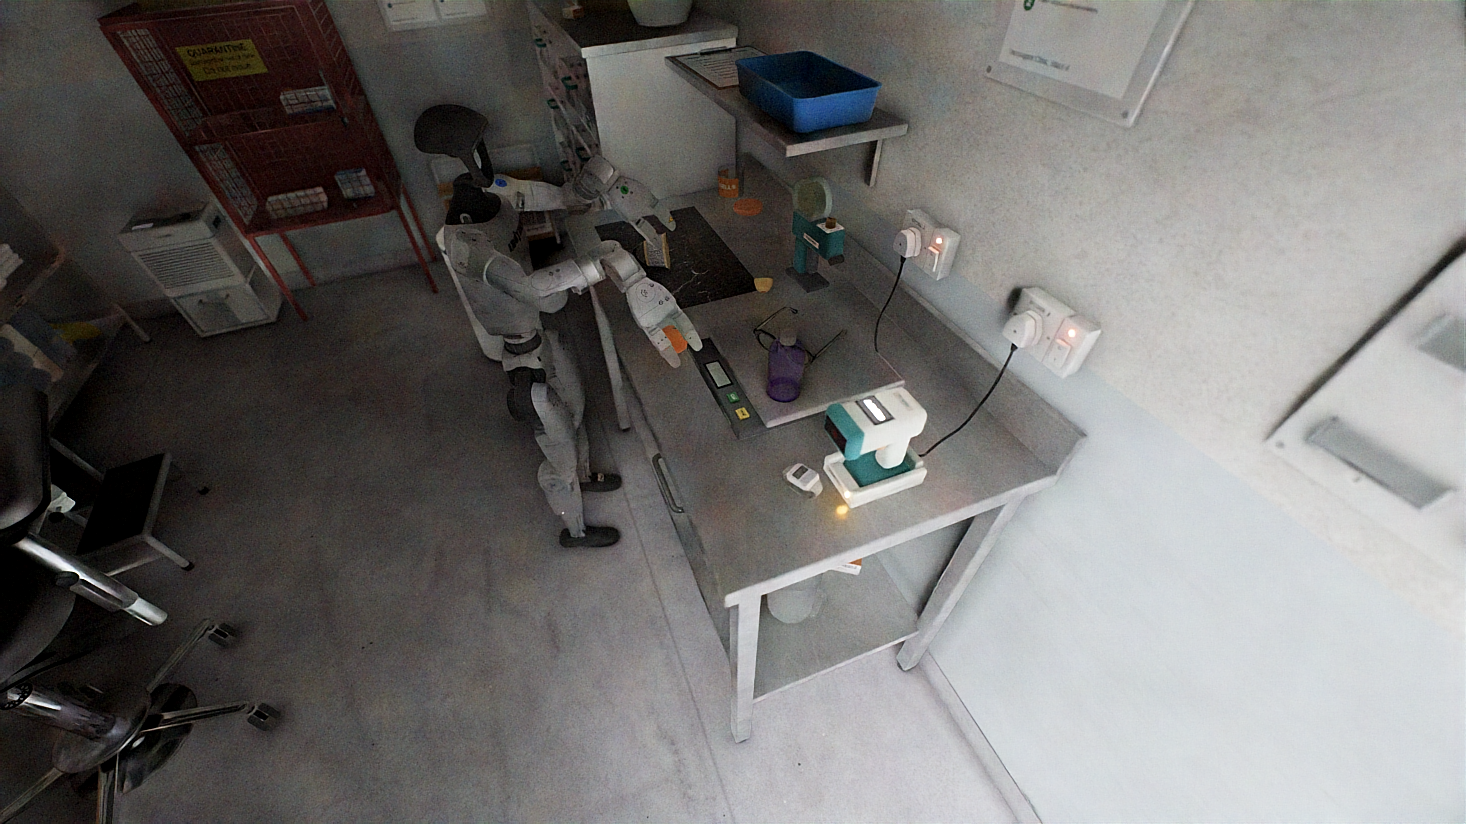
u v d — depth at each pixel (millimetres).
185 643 1579
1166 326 682
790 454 945
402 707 1537
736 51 1411
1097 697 959
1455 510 485
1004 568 1097
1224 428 652
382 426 2331
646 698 1525
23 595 1146
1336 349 539
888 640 1364
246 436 2325
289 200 2517
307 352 2723
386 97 2718
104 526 1745
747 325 1133
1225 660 728
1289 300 562
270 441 2297
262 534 1969
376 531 1956
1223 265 608
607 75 1496
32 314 2328
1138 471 770
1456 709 529
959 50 857
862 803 1335
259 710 1512
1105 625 899
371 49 2579
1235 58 550
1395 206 477
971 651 1291
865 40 1054
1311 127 512
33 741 1517
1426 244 466
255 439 2309
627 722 1484
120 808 1319
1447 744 542
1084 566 906
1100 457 821
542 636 1661
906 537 845
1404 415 498
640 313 1033
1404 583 539
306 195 2529
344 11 2461
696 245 1470
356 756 1456
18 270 2355
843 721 1463
